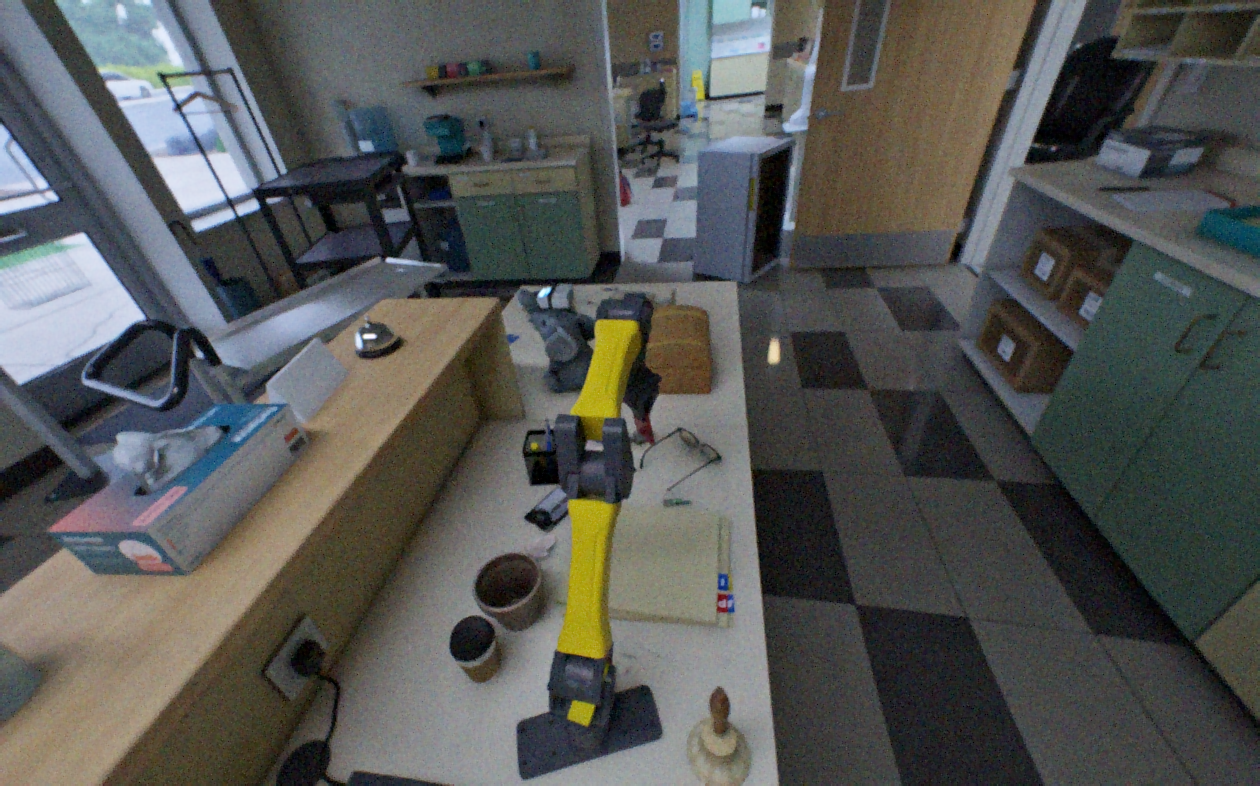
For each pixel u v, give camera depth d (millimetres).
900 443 2221
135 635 548
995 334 2419
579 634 665
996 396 2384
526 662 829
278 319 1643
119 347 1352
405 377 924
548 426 1142
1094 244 2049
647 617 860
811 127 3297
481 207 3695
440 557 1017
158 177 3135
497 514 1095
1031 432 2053
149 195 3088
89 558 602
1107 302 1676
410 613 923
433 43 3622
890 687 1448
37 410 2395
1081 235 2130
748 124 9171
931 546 1796
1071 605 1597
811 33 9292
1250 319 1271
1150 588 1512
